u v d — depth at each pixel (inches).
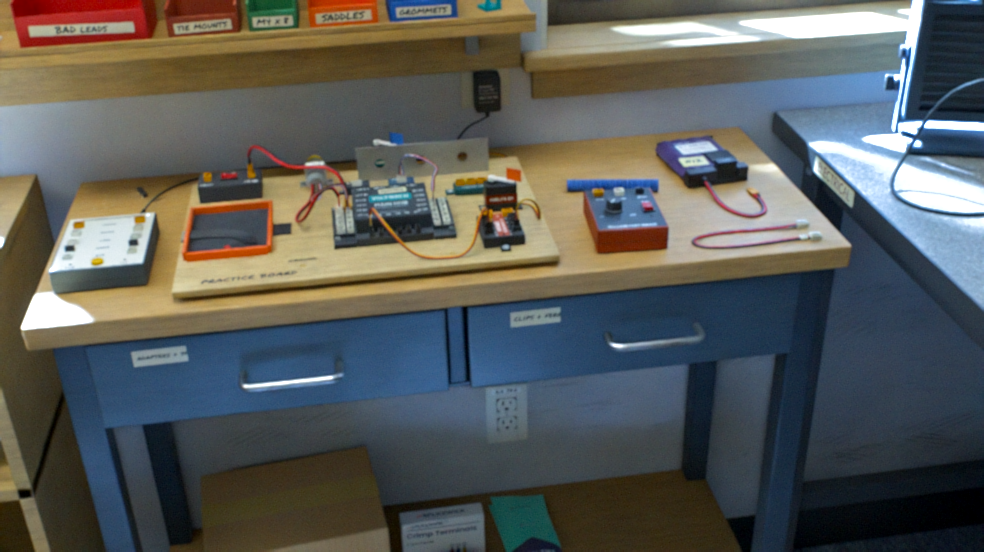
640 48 60.07
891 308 72.85
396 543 70.28
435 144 56.99
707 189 56.97
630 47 60.21
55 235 61.29
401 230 51.01
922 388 76.72
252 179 55.76
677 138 62.97
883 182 55.32
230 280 48.68
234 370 49.60
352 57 58.33
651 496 73.54
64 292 49.18
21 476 52.50
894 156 58.07
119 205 57.12
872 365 75.00
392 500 74.31
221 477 66.65
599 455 75.18
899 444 79.00
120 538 54.04
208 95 58.74
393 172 57.40
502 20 54.03
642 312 51.48
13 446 51.61
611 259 50.71
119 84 57.13
